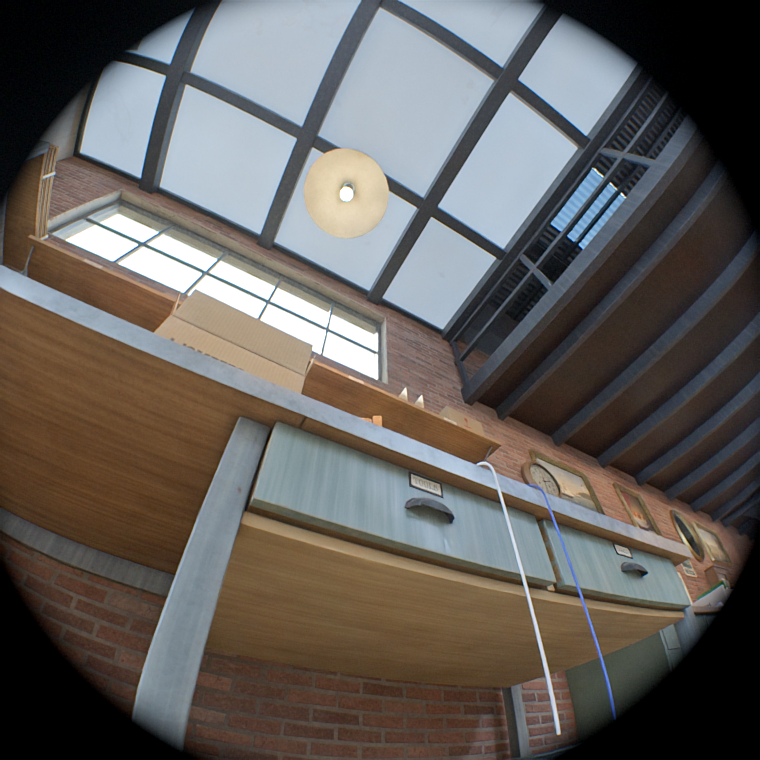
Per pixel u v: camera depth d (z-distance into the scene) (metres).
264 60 2.082
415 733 0.959
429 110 2.273
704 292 2.113
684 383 2.586
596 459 3.125
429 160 2.472
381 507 0.523
